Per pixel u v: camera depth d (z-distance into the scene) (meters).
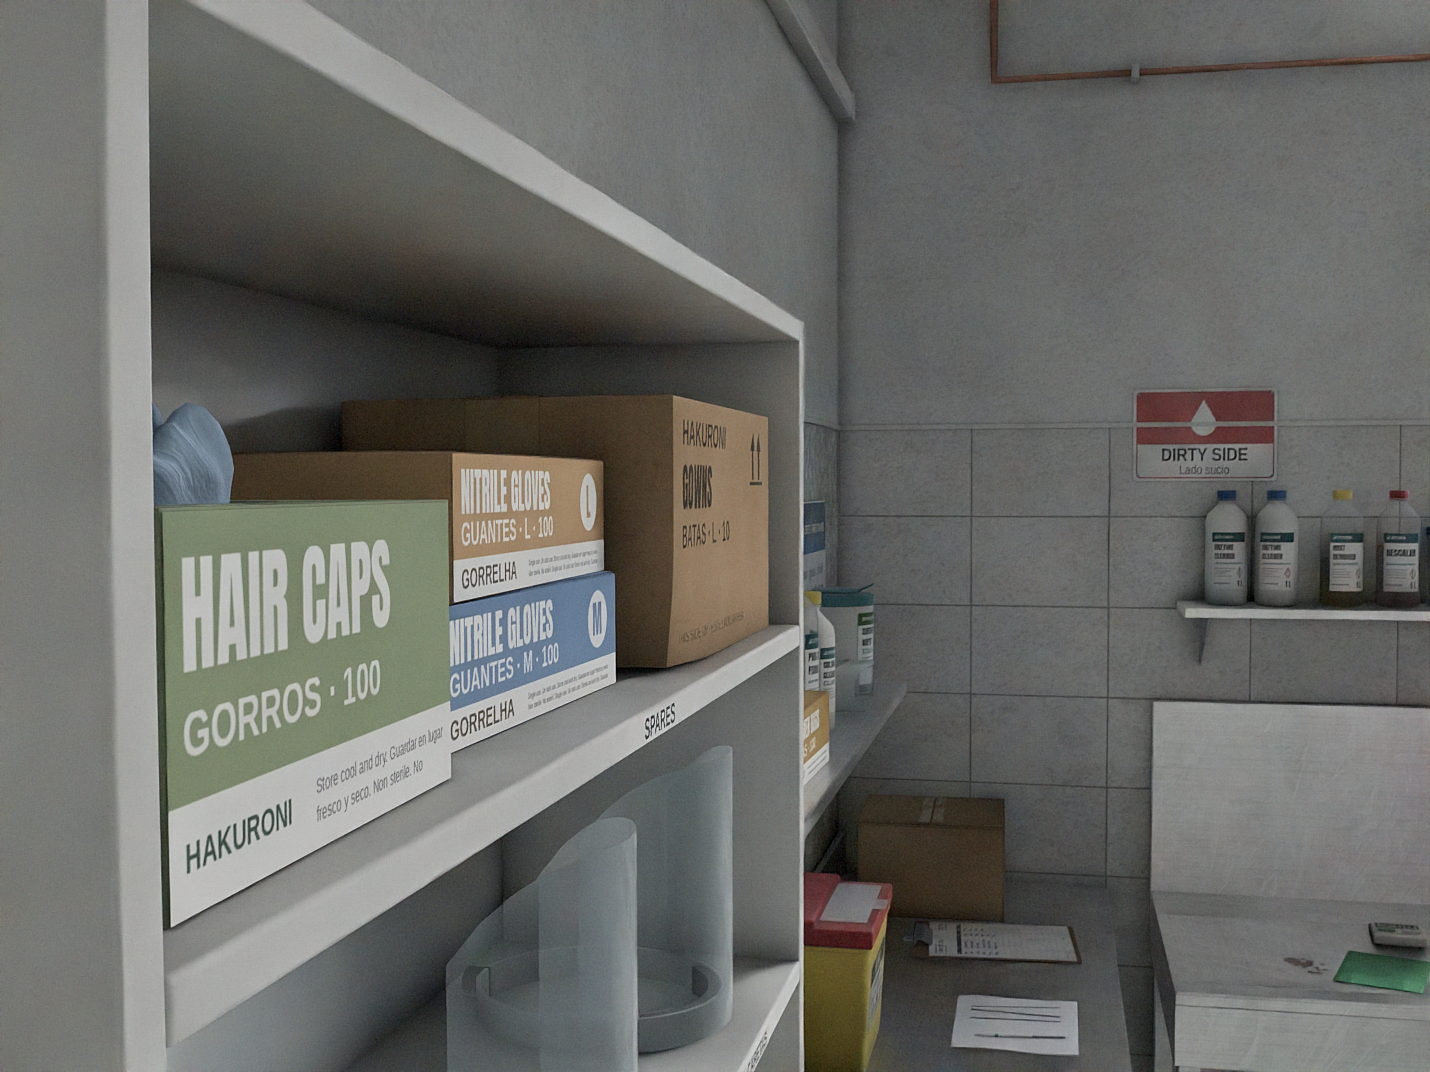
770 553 1.199
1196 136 3.119
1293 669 3.115
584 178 1.506
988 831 2.955
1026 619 3.236
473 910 1.197
